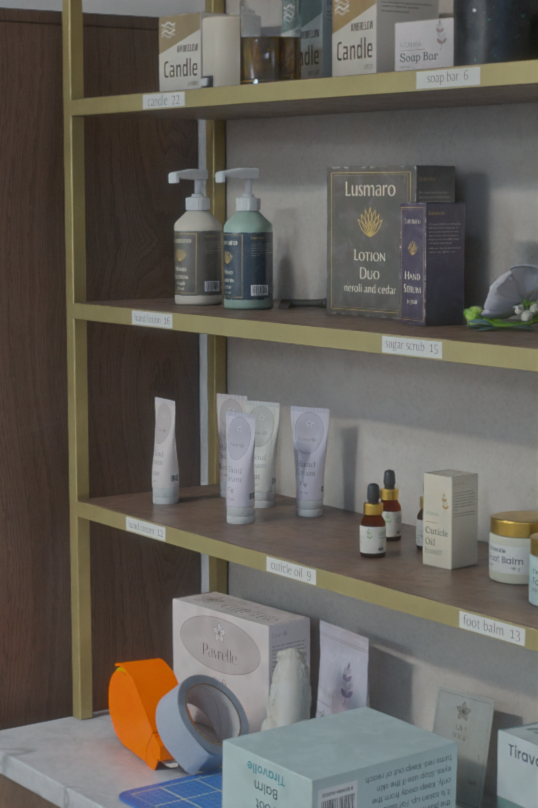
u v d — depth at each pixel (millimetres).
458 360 1689
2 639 2359
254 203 2124
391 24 1913
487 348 1655
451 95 1775
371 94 1770
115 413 2429
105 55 2366
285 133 2292
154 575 2492
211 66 2101
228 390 2441
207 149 2404
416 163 2087
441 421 2084
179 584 2519
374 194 1982
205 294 2210
